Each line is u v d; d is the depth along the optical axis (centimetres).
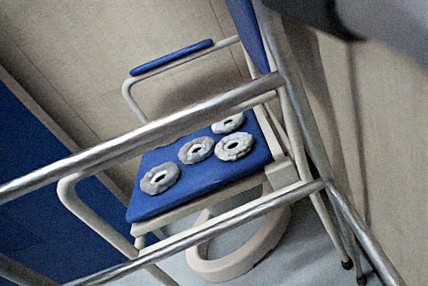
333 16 9.7
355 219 41.3
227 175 62.9
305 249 97.1
